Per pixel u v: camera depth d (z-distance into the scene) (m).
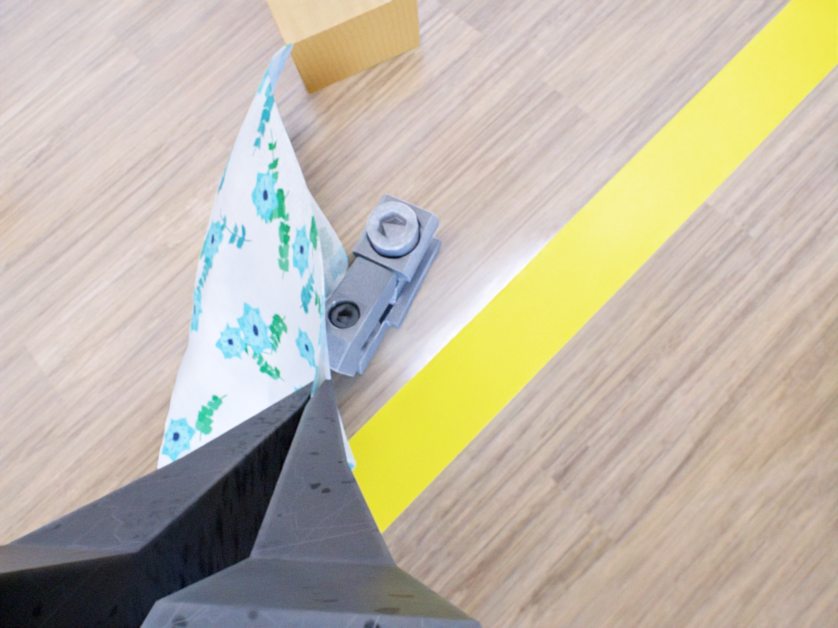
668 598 0.153
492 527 0.164
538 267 0.184
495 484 0.167
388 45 0.207
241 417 0.174
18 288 0.206
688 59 0.200
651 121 0.194
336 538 0.052
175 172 0.212
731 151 0.188
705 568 0.154
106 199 0.212
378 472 0.172
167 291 0.198
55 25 0.241
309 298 0.128
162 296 0.198
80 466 0.184
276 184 0.142
